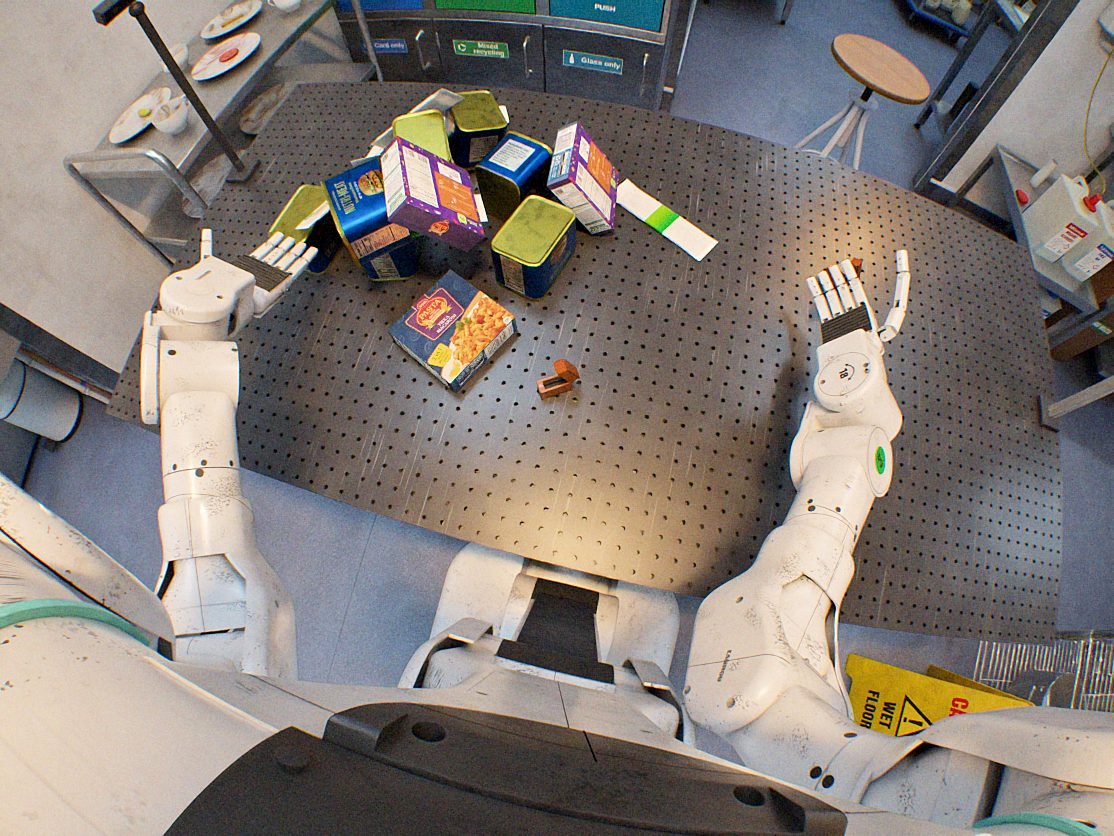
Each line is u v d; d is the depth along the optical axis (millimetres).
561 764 86
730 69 2045
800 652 357
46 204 794
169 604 331
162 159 754
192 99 619
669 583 607
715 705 300
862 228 776
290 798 52
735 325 712
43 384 1312
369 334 710
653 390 682
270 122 875
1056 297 1267
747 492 640
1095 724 97
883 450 465
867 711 1121
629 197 771
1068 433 1486
